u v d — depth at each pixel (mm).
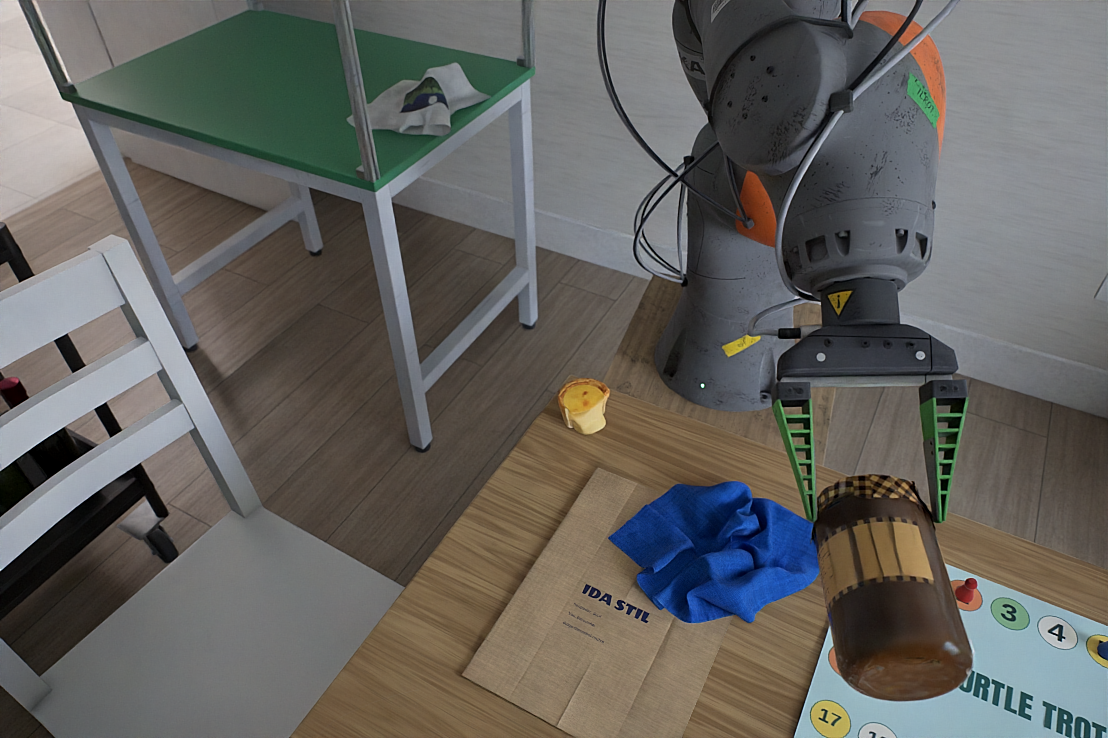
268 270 2552
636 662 774
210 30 2005
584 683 759
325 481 1912
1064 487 1873
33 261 2604
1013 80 1685
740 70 538
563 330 2316
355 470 1936
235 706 1050
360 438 2013
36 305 924
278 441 2009
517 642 791
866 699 745
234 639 1120
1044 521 1803
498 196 2602
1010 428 2013
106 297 987
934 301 2081
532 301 2252
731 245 1166
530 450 982
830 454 1956
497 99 1719
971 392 2109
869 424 2028
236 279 2518
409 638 799
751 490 932
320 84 1755
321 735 730
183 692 1065
